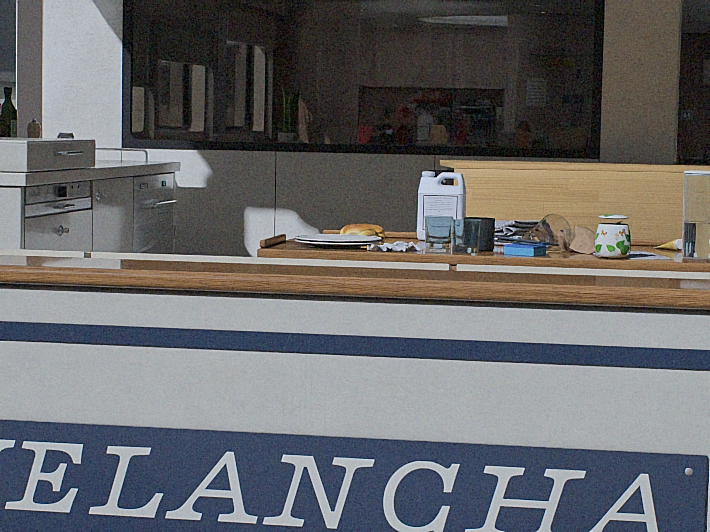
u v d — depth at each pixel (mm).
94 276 3068
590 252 4728
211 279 3033
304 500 3048
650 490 2944
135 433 3091
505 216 5997
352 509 3035
